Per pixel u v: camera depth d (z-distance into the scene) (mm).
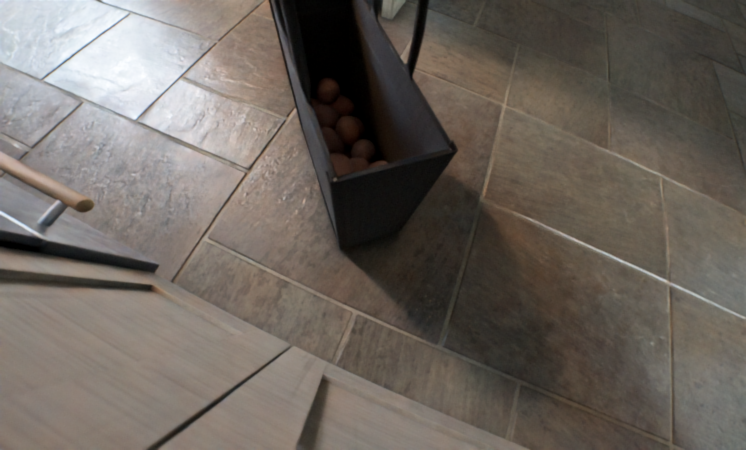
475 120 749
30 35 729
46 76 678
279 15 301
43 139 604
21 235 226
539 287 580
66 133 613
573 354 531
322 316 516
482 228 621
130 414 113
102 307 217
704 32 1161
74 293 214
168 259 527
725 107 941
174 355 186
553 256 612
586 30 1020
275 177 619
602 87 882
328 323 513
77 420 96
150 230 545
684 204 719
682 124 859
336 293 536
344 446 185
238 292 517
